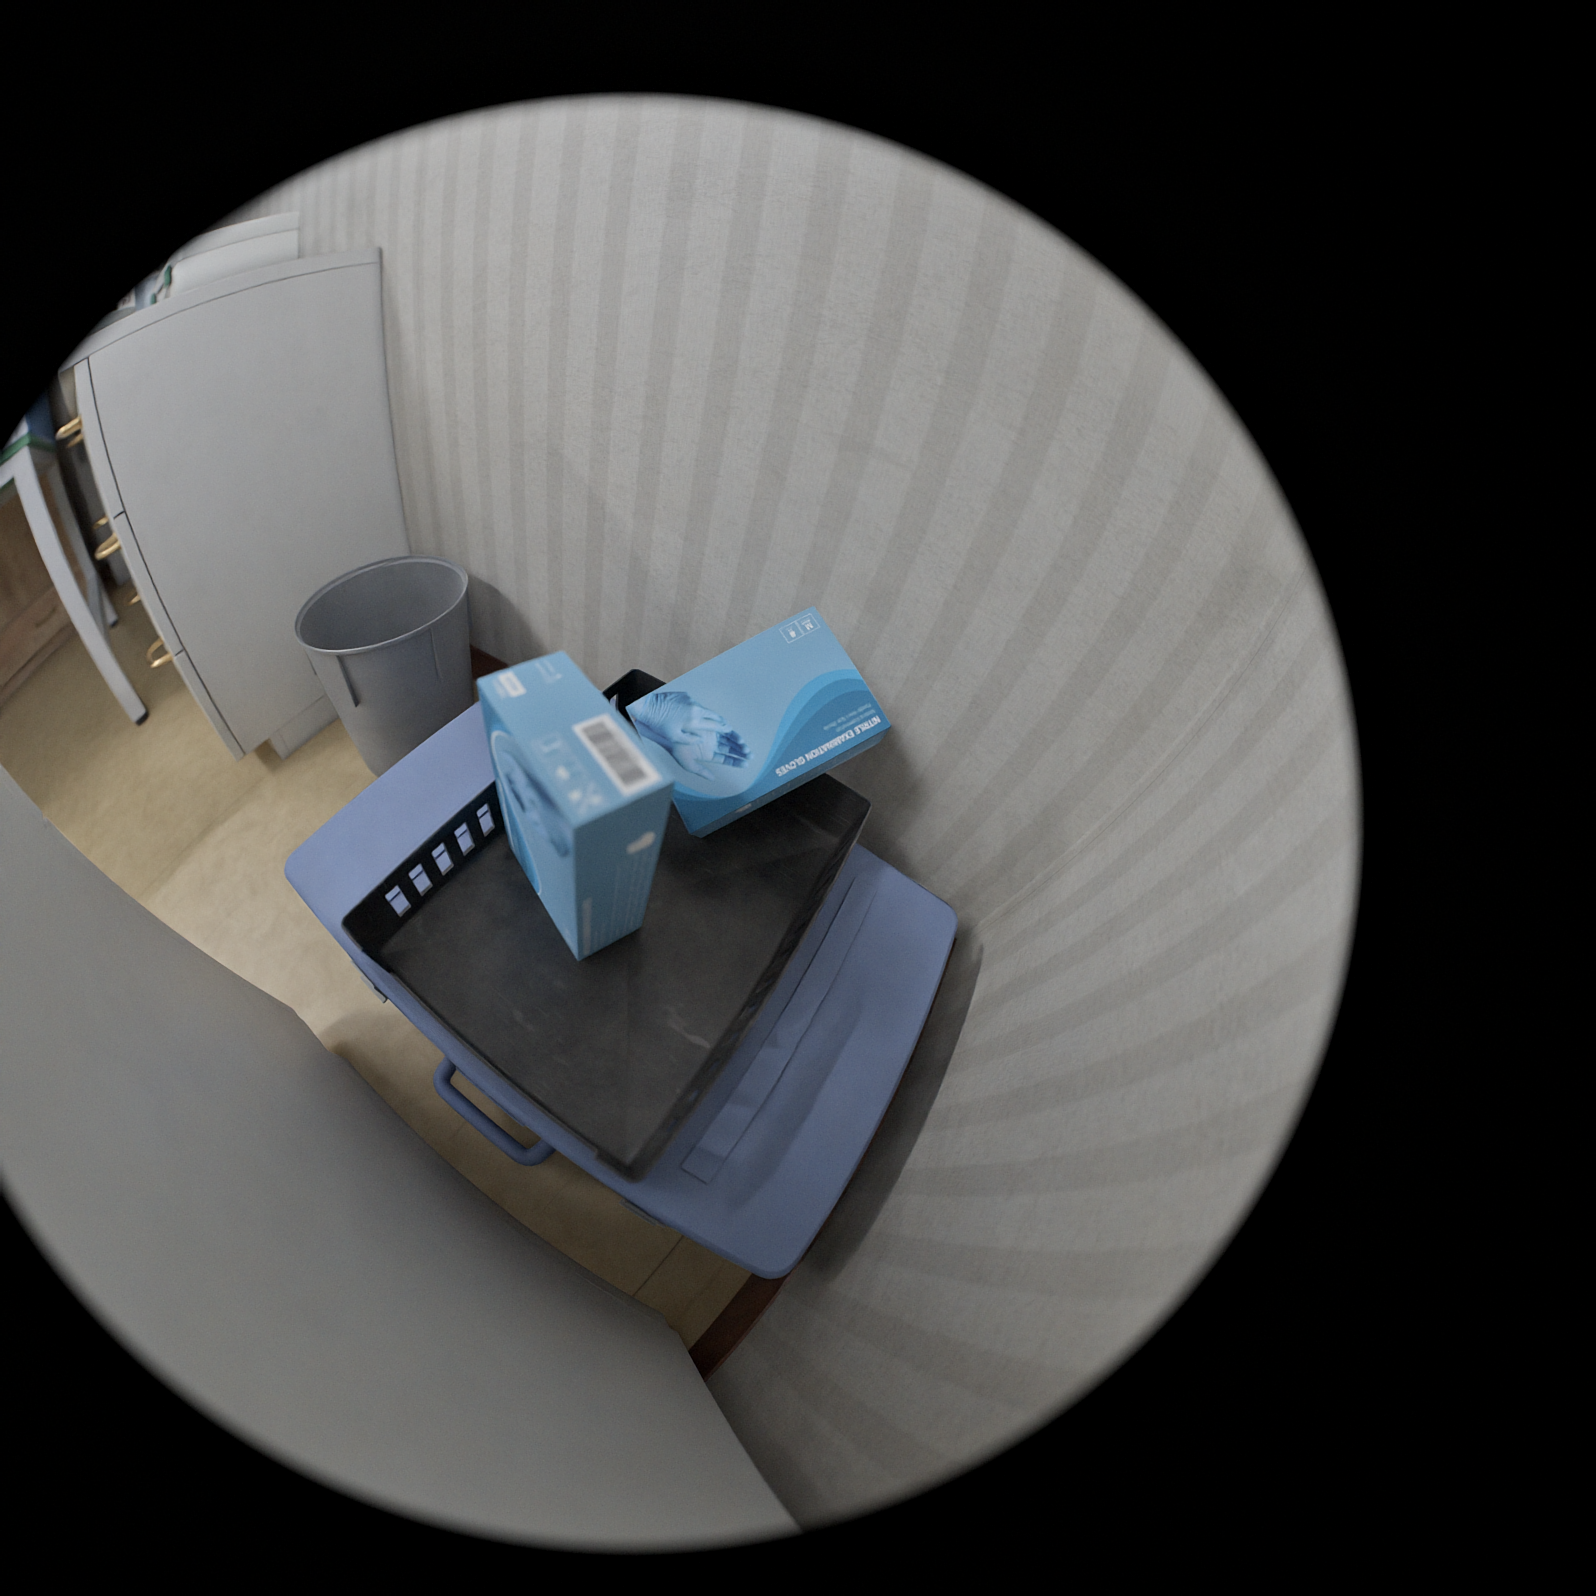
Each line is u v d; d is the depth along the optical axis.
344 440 0.497
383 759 0.675
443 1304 0.163
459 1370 0.113
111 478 0.253
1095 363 0.125
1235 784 0.158
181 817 0.653
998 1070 0.306
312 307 0.304
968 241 0.111
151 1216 0.069
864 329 0.216
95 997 0.127
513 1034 0.336
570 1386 0.143
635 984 0.365
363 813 0.435
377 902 0.332
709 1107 0.319
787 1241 0.262
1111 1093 0.171
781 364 0.274
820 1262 0.322
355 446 0.517
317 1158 0.218
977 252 0.115
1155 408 0.113
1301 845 0.087
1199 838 0.187
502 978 0.359
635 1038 0.342
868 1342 0.185
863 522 0.336
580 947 0.351
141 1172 0.082
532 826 0.304
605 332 0.319
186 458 0.326
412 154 0.151
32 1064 0.063
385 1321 0.118
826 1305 0.259
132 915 0.225
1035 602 0.283
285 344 0.320
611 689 0.460
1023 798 0.392
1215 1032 0.113
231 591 0.499
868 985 0.378
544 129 0.125
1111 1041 0.197
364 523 0.619
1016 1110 0.251
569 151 0.150
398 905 0.387
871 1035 0.354
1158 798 0.253
